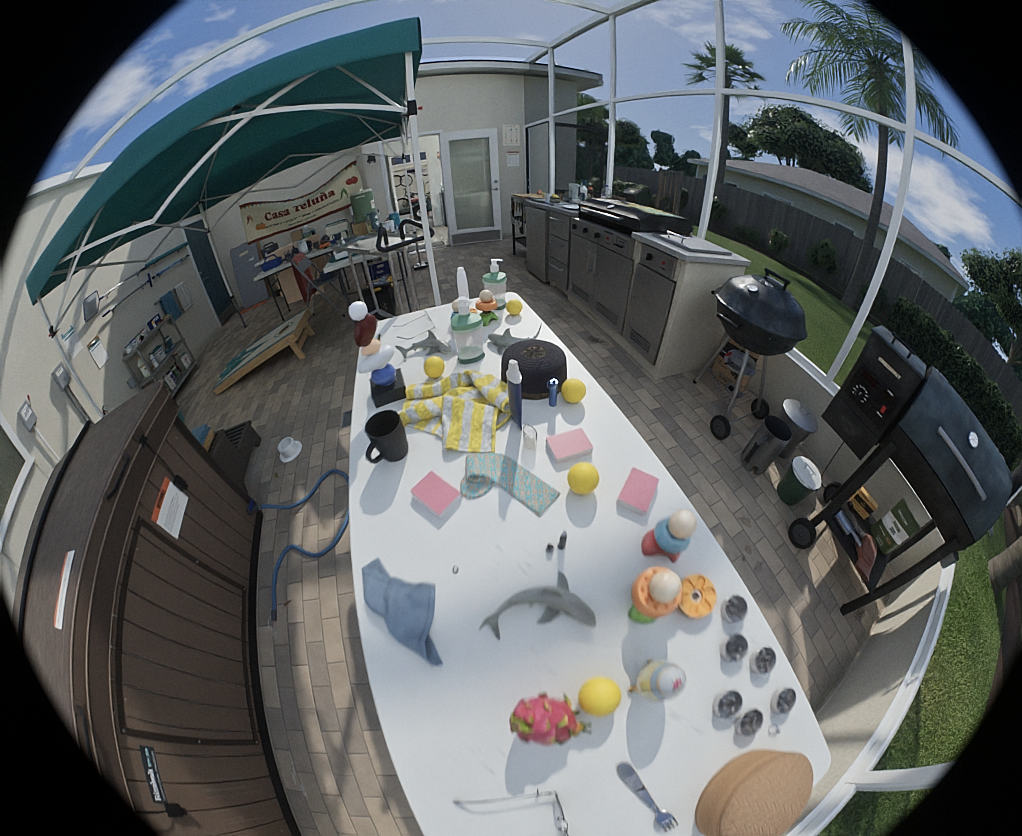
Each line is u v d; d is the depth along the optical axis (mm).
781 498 1308
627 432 704
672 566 479
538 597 428
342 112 1717
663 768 236
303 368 2290
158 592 431
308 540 1238
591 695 305
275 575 1072
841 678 571
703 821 131
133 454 475
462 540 533
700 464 1518
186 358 2401
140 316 1616
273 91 830
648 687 287
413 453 674
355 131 2262
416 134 935
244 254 3480
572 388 734
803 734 194
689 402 1861
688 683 332
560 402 779
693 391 1939
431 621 424
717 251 1463
